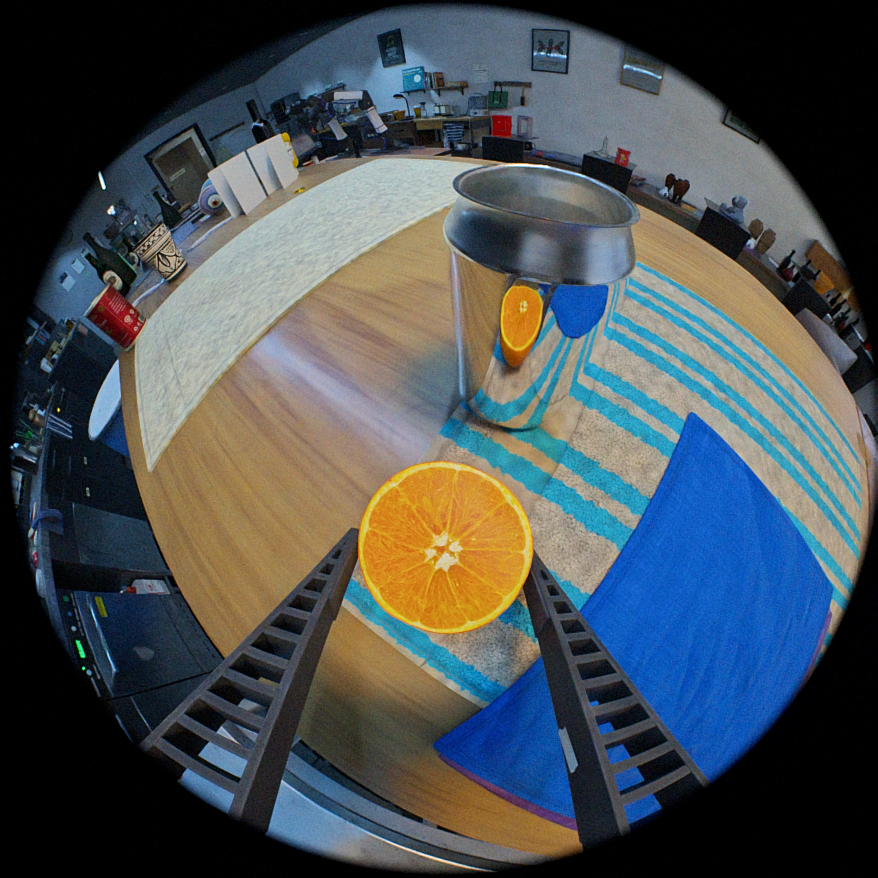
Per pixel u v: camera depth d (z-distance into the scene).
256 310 0.227
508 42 0.763
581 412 0.153
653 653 0.094
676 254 0.223
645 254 0.220
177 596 0.844
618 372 0.161
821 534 0.087
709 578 0.103
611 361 0.165
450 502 0.110
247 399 0.188
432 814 0.068
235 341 0.213
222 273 0.287
